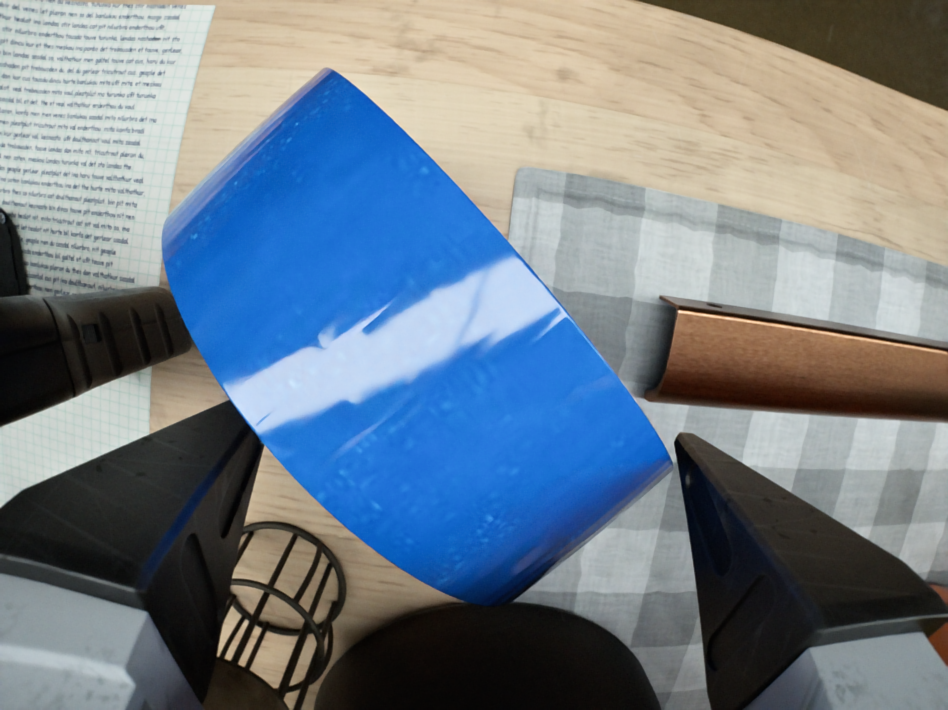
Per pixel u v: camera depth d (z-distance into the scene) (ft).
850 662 0.195
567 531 0.344
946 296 0.759
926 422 0.785
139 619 0.175
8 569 0.171
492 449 0.289
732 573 0.281
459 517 0.298
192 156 0.655
